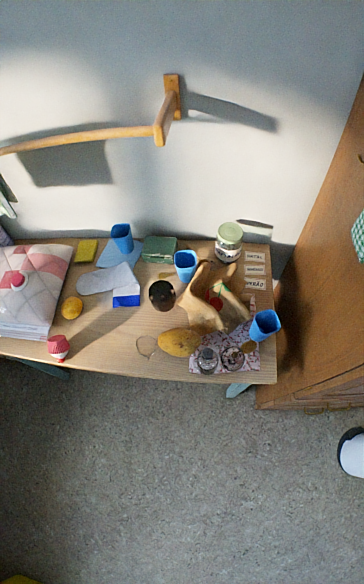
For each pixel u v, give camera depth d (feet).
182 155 2.049
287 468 4.012
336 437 4.195
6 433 4.283
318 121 1.617
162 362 2.395
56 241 3.100
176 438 4.351
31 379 4.835
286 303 3.225
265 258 2.887
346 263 1.719
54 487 3.856
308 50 1.163
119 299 2.677
